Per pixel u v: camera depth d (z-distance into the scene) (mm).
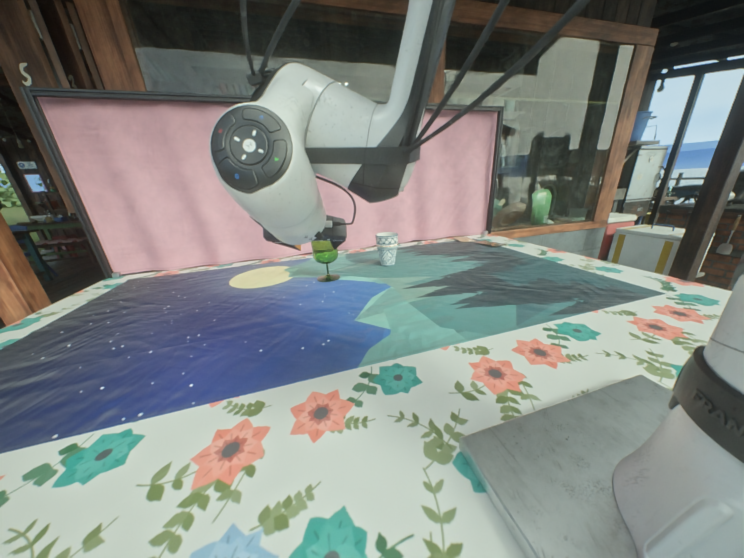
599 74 1657
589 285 668
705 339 437
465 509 227
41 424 334
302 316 580
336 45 1204
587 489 222
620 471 225
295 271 895
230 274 898
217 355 457
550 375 375
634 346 428
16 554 212
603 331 473
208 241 996
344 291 706
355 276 818
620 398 310
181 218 960
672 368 377
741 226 2274
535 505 213
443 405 334
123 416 340
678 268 1599
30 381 414
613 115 1579
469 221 1317
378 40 1256
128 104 819
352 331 511
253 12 1020
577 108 1812
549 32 122
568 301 589
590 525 199
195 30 1106
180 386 388
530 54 131
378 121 253
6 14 809
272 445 292
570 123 1871
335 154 263
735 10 2532
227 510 235
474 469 252
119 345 502
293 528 220
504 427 281
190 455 286
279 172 214
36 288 1101
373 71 1228
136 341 513
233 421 325
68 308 686
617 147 1624
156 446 298
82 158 833
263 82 257
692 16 2330
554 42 1365
